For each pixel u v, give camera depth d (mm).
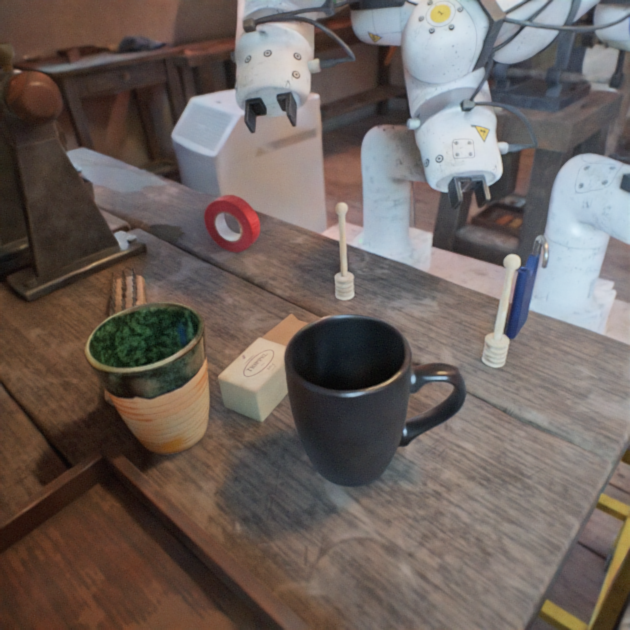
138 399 349
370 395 300
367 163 822
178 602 301
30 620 297
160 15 2855
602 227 617
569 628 873
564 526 332
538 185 1704
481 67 470
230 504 360
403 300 559
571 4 477
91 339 364
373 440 324
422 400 433
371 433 319
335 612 297
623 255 2278
